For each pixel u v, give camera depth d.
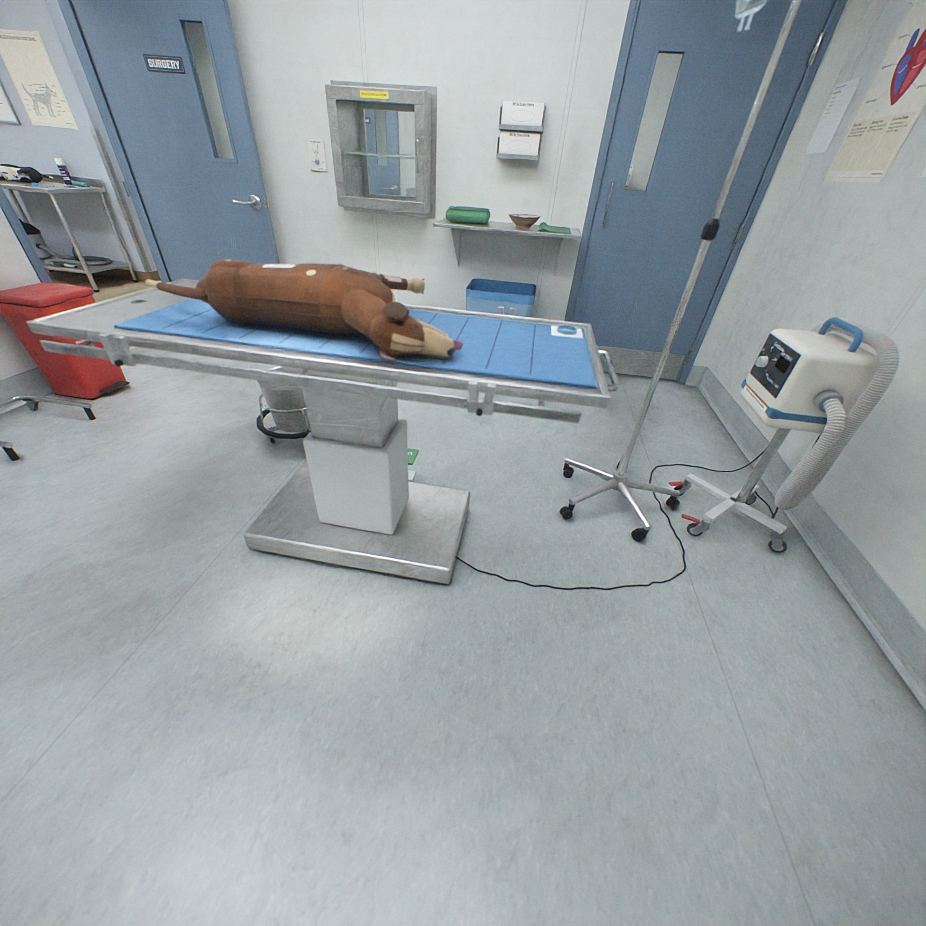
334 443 1.357
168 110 2.570
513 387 0.946
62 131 3.887
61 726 1.096
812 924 0.888
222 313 1.101
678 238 2.661
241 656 1.267
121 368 2.820
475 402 0.931
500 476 2.085
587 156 2.501
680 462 2.287
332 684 1.215
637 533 1.744
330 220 2.951
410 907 0.867
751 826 1.010
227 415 2.408
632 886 0.912
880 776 1.116
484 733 1.134
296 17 2.376
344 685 1.214
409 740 1.110
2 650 1.247
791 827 1.014
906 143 1.675
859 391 1.362
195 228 2.949
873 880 0.950
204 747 1.073
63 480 1.870
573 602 1.496
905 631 1.376
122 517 1.707
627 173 2.514
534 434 2.440
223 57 2.382
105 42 2.431
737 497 1.831
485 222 2.566
